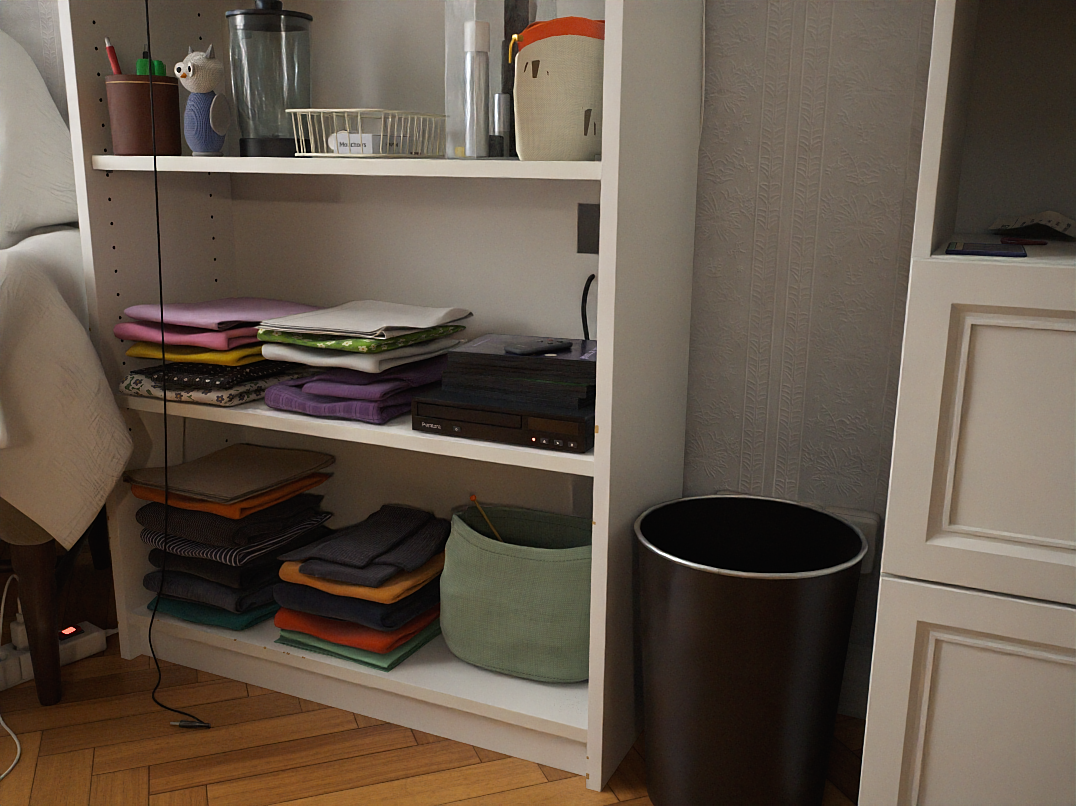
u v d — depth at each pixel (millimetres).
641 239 1120
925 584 945
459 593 1301
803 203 1275
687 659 1070
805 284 1295
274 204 1559
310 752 1280
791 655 1041
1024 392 881
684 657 1072
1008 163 1145
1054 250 963
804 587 1019
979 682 950
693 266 1351
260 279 1601
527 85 1112
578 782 1225
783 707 1058
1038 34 1107
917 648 962
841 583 1043
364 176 1482
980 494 914
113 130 1314
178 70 1281
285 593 1377
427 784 1218
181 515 1412
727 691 1056
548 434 1161
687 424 1402
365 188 1485
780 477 1363
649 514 1187
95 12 1325
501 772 1243
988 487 910
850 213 1254
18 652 1440
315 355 1295
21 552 1313
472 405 1195
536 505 1479
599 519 1128
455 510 1540
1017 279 857
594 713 1186
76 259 1444
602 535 1131
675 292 1254
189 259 1524
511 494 1493
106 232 1380
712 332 1359
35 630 1347
